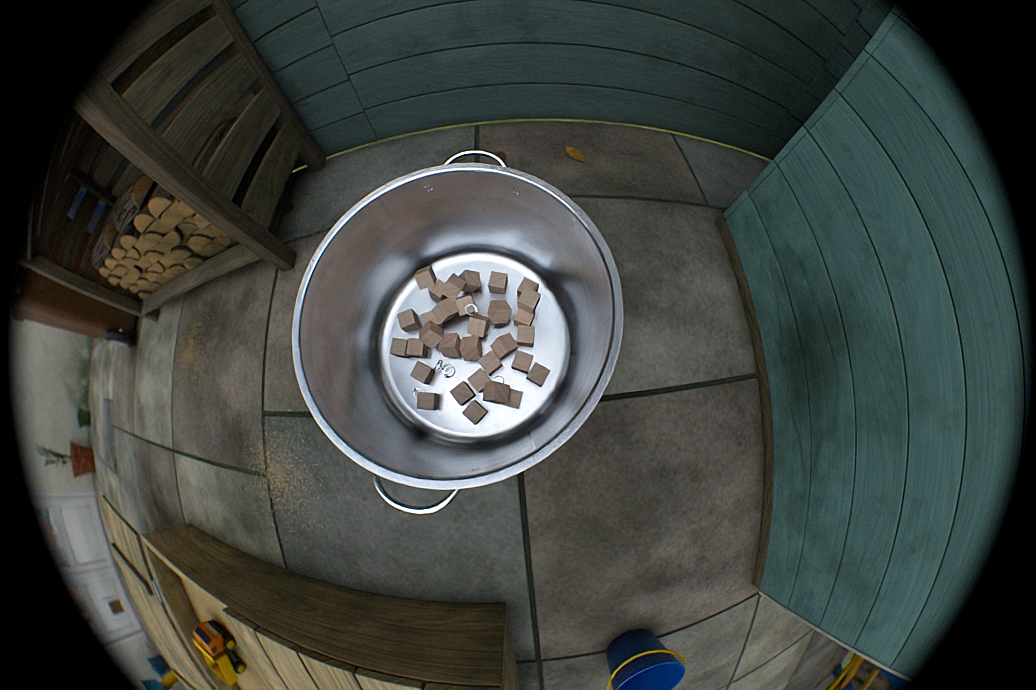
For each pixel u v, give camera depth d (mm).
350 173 618
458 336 495
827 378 315
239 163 316
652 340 528
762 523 439
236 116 333
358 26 284
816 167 251
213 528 415
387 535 452
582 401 285
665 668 305
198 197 240
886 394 186
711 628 389
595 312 368
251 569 355
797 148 274
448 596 428
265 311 541
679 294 548
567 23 354
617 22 336
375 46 349
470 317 487
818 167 246
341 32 283
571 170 609
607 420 499
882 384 195
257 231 417
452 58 435
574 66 478
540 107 612
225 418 486
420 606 398
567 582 436
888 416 178
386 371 507
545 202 345
